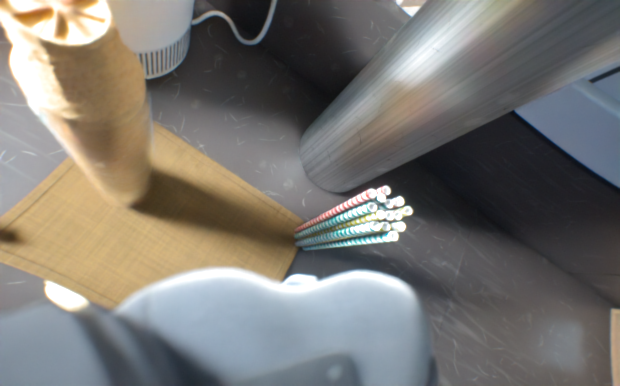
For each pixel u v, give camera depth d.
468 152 0.516
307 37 0.481
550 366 0.588
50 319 0.064
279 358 0.081
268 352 0.080
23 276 0.364
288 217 0.479
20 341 0.060
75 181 0.396
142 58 0.406
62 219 0.383
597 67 0.230
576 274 0.647
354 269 0.501
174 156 0.443
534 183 0.506
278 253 0.461
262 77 0.523
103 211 0.399
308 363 0.083
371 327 0.094
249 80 0.513
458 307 0.552
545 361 0.587
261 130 0.501
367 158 0.393
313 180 0.505
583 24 0.199
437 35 0.257
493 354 0.554
